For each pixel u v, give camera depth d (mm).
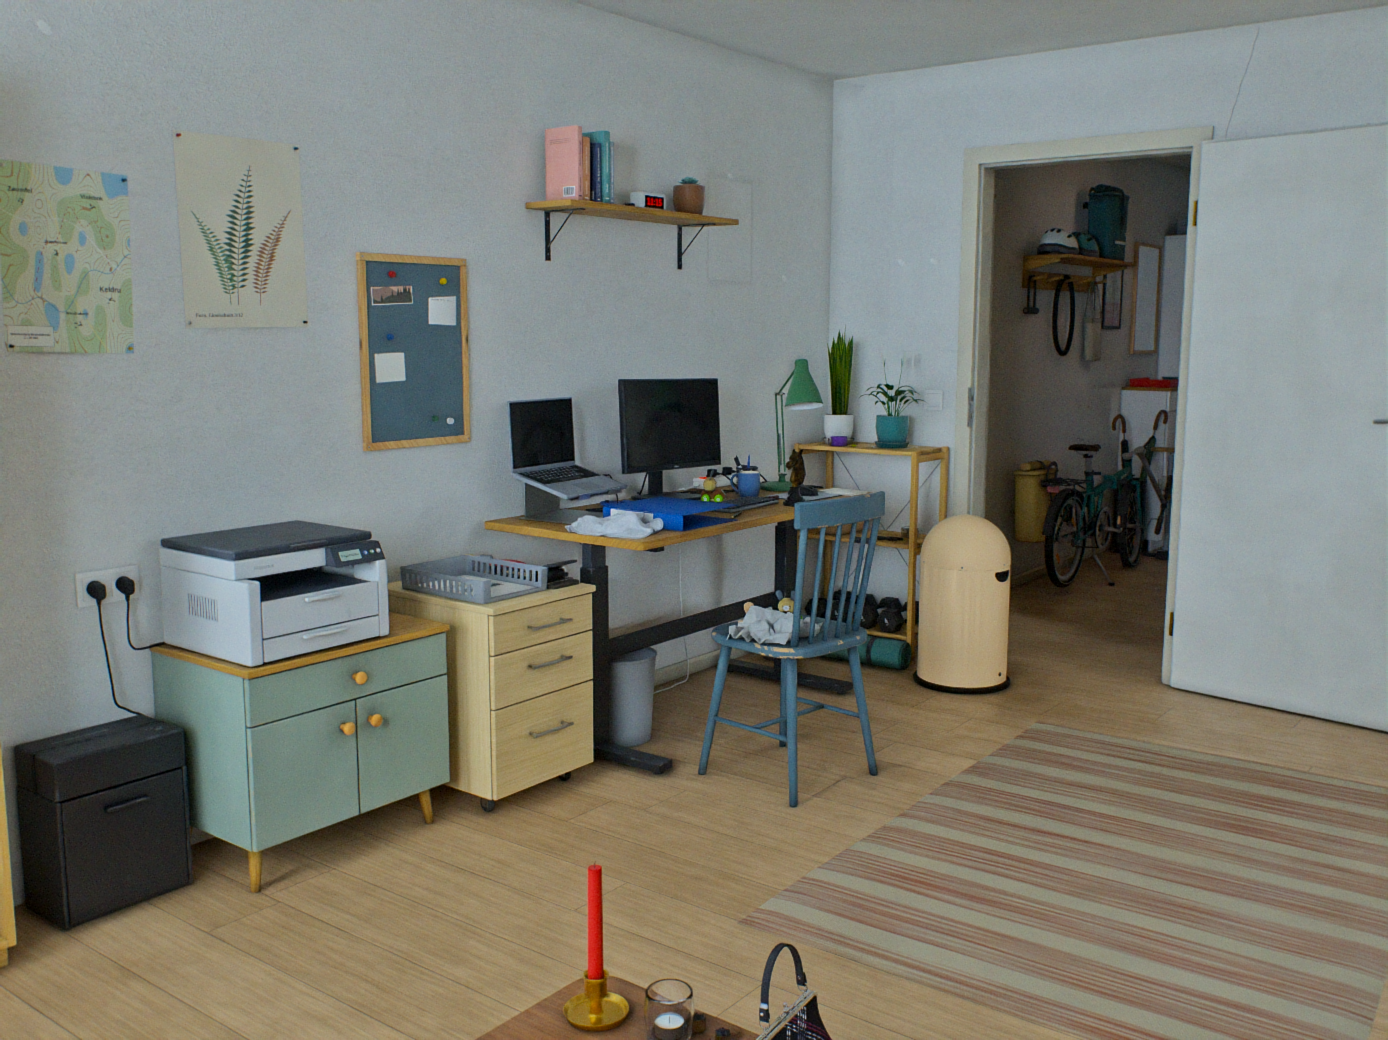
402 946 2764
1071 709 4513
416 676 3301
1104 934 2817
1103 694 4701
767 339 5204
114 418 3038
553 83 4102
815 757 3997
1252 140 4371
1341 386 4245
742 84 4913
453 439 3875
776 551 4764
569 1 4126
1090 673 4989
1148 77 4639
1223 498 4567
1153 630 5712
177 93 3091
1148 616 5992
